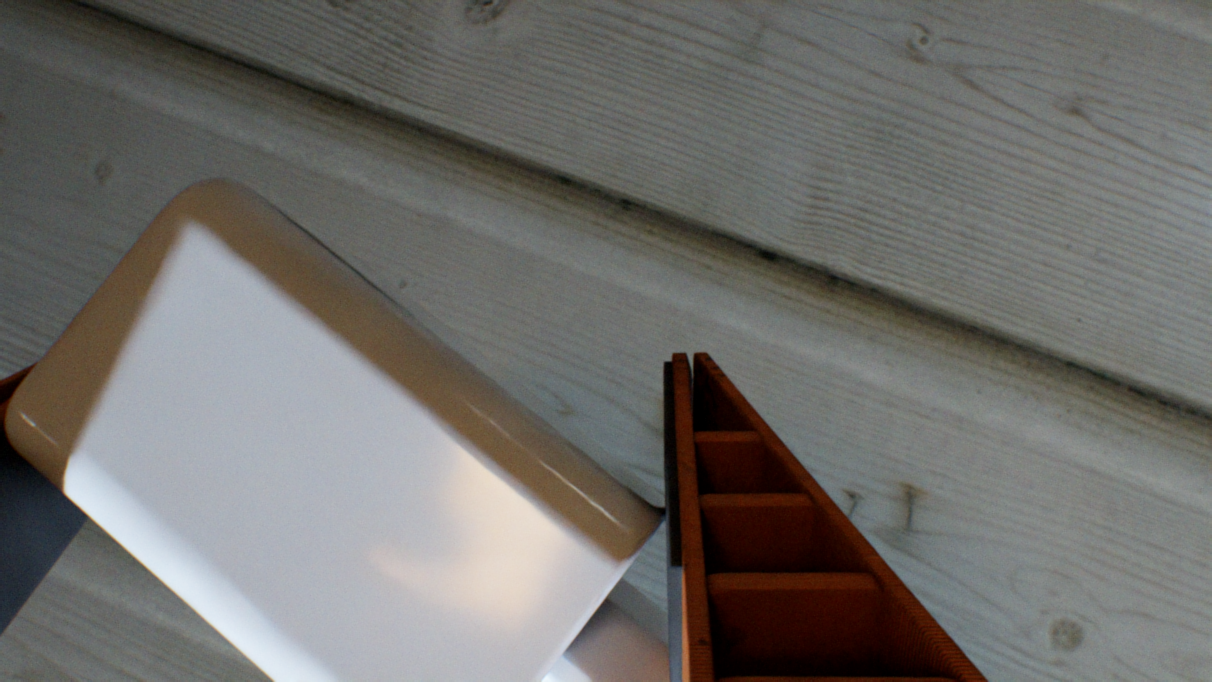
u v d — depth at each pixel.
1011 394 0.238
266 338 0.099
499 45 0.267
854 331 0.244
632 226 0.254
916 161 0.253
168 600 0.241
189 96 0.270
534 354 0.248
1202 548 0.228
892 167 0.253
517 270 0.253
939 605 0.229
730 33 0.264
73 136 0.269
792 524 0.087
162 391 0.099
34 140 0.270
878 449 0.238
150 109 0.270
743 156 0.256
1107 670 0.224
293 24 0.273
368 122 0.265
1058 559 0.230
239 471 0.098
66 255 0.262
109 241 0.262
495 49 0.267
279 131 0.266
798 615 0.077
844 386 0.241
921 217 0.249
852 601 0.076
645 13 0.267
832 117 0.257
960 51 0.258
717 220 0.253
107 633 0.240
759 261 0.250
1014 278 0.244
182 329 0.100
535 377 0.247
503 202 0.257
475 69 0.266
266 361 0.099
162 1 0.277
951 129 0.254
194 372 0.099
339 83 0.268
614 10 0.267
